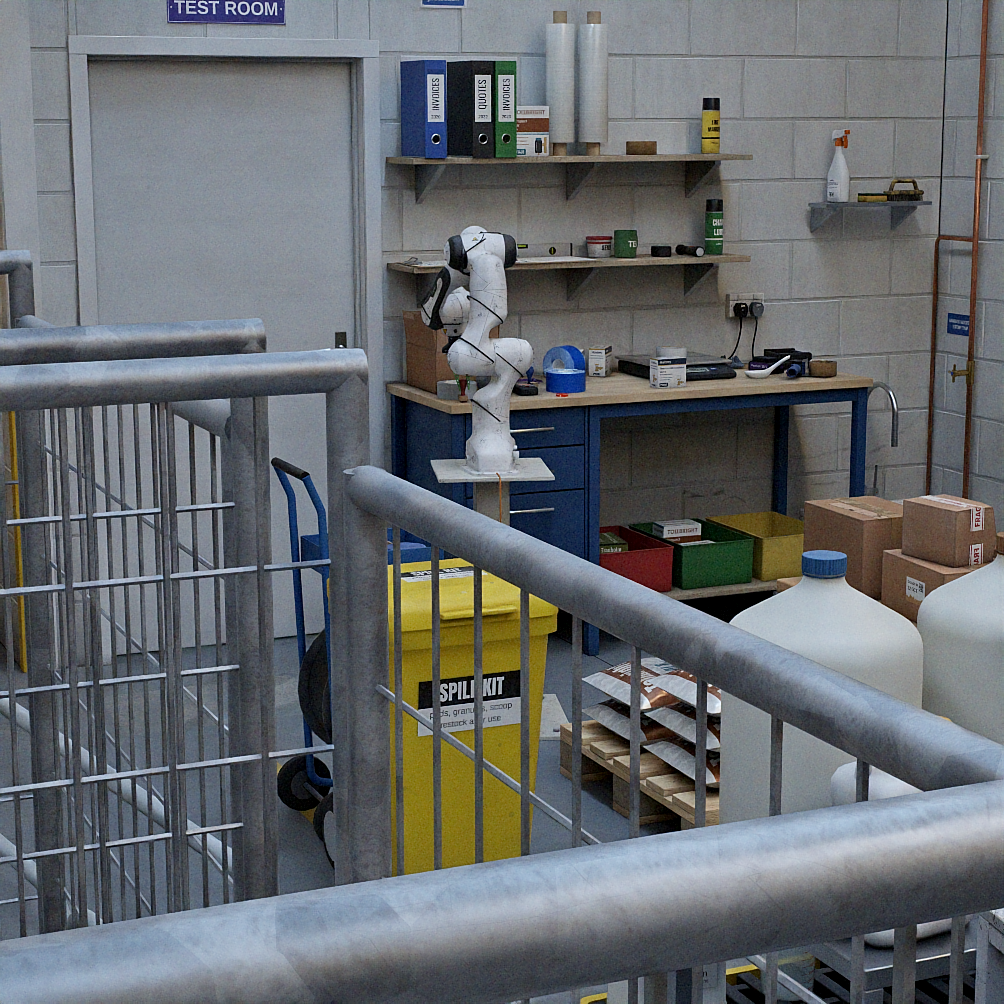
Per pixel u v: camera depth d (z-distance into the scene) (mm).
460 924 308
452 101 6937
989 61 7586
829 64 7622
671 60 7355
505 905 312
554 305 7331
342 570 1043
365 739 1037
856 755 613
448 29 6993
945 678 3141
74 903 1807
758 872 328
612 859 323
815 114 7634
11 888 4886
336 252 7046
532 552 826
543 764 5804
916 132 7828
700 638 696
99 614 1617
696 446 7668
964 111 7745
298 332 7039
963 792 354
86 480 1163
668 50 7343
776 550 7283
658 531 7432
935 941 2803
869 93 7714
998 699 3090
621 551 7209
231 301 6924
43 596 1841
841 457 7940
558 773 5724
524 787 859
